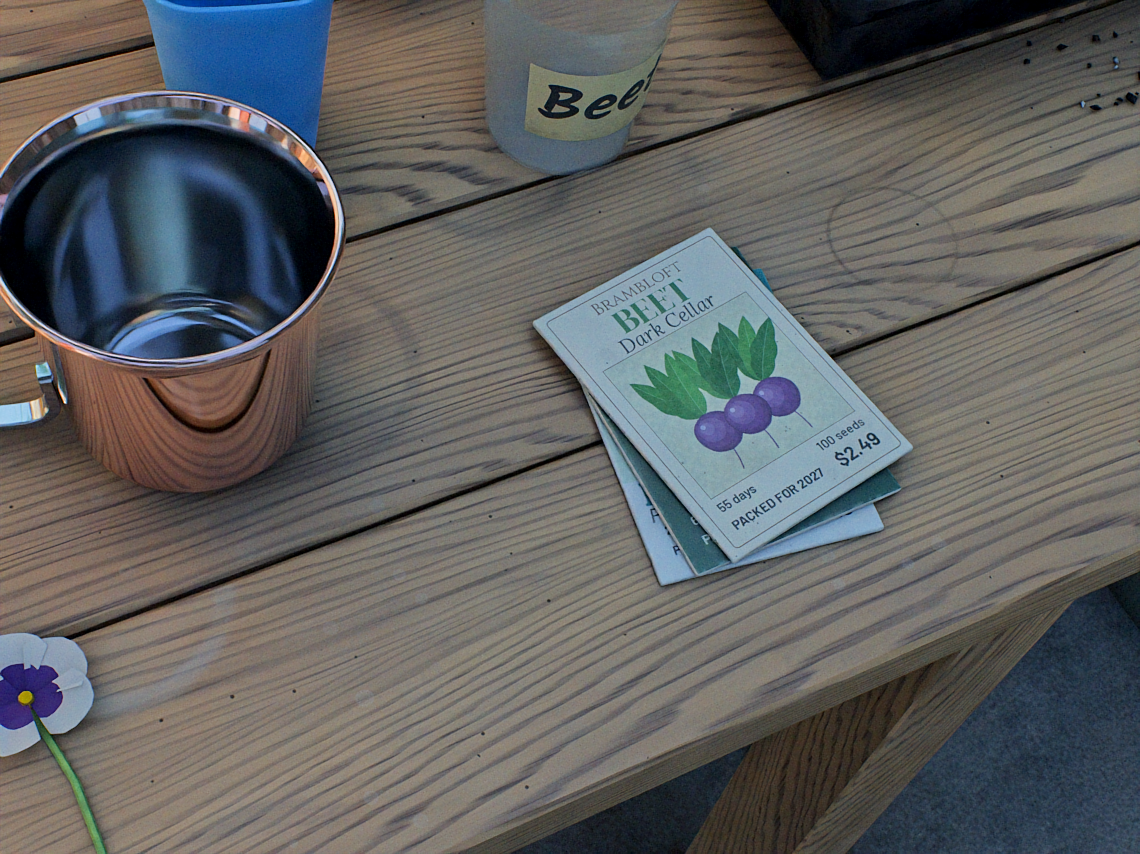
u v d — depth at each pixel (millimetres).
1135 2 720
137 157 511
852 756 803
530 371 584
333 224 484
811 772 855
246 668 513
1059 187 661
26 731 488
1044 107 682
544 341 591
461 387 577
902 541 567
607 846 1300
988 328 619
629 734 518
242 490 545
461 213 616
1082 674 1432
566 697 521
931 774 1367
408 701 514
